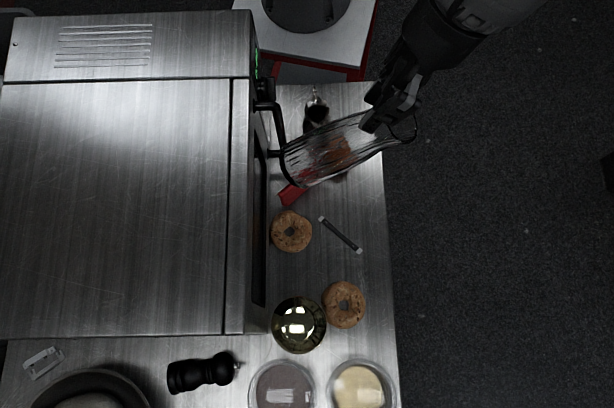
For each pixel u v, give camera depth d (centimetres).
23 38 74.7
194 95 70.1
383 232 93.7
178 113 69.3
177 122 68.9
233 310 60.3
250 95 70.2
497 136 194.1
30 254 64.1
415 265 180.1
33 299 62.2
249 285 64.3
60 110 70.5
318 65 120.8
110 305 61.4
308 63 121.1
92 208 65.6
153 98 70.3
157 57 72.4
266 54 121.9
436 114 198.6
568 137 192.4
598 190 185.2
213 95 69.9
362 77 182.8
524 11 39.3
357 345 87.6
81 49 73.5
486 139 194.0
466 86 201.7
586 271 176.3
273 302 90.7
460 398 165.7
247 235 63.5
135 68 72.0
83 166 67.6
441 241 182.4
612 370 166.1
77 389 84.9
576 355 167.9
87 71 72.3
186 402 86.3
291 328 66.0
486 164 190.8
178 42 73.0
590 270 176.3
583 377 165.8
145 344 89.7
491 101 199.0
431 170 191.3
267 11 121.3
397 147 195.1
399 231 184.4
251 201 68.1
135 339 90.1
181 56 72.2
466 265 179.2
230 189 65.4
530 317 172.5
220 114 68.9
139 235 64.0
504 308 173.8
